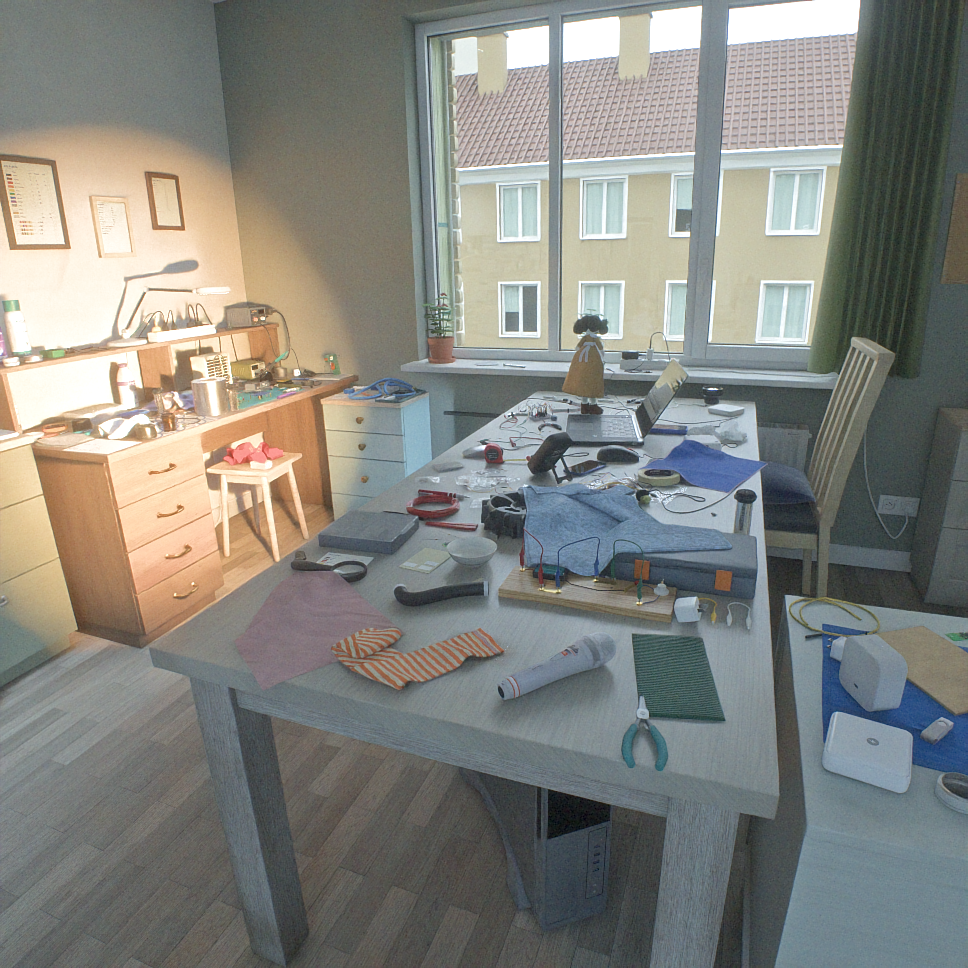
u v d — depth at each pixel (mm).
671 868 842
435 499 1631
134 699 2100
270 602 1163
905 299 2432
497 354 3325
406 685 927
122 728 1964
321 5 2961
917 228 2333
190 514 2490
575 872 1286
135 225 2886
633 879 1442
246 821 1146
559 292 3142
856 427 2042
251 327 3366
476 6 2770
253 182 3373
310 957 1285
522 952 1289
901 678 880
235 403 2665
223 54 3209
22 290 2439
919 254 2393
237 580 2907
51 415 2606
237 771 1108
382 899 1411
